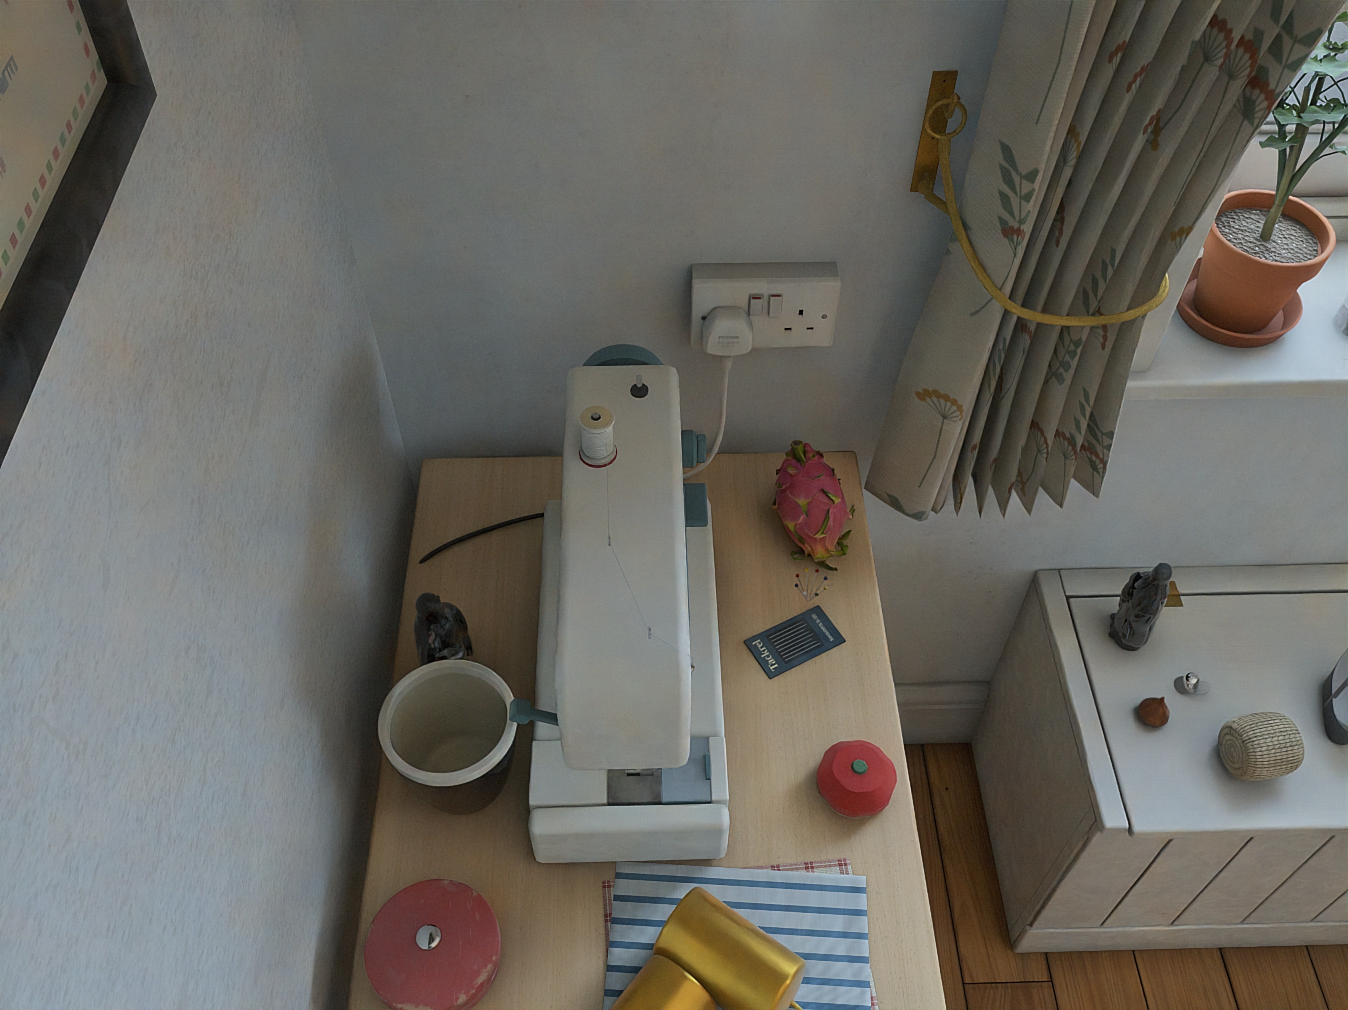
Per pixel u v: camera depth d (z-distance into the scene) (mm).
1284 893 1603
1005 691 1766
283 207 942
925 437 1246
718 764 1043
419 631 1080
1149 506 1518
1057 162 988
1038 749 1620
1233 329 1332
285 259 944
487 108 1049
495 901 1046
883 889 1055
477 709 1106
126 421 650
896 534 1549
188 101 748
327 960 1030
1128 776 1428
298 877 950
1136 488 1489
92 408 611
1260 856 1499
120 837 634
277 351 920
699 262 1190
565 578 926
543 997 996
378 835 1083
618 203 1131
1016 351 1160
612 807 1020
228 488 807
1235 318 1317
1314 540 1585
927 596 1663
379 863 1067
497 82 1029
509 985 1002
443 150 1081
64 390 581
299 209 985
